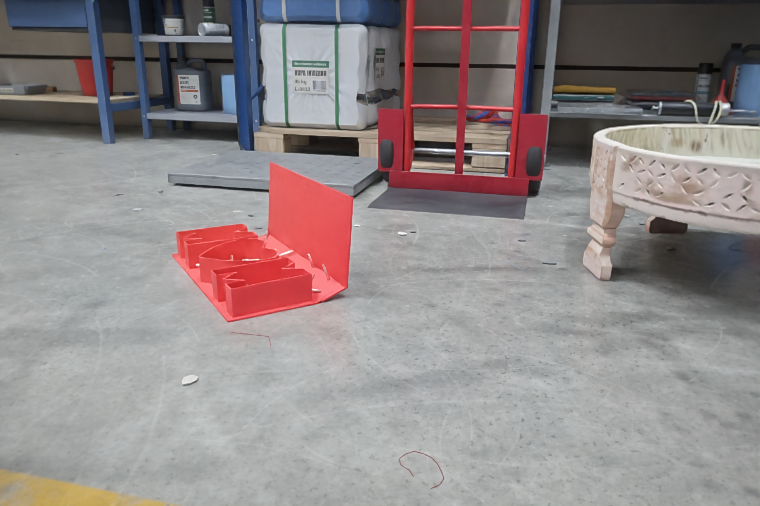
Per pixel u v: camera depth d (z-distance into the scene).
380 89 3.038
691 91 3.095
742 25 2.958
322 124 2.779
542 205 2.084
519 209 2.002
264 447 0.808
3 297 1.274
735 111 2.538
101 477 0.749
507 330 1.153
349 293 1.317
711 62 3.036
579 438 0.835
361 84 2.688
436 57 3.352
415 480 0.750
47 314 1.197
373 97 2.878
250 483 0.741
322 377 0.981
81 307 1.230
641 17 3.052
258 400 0.915
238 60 2.717
